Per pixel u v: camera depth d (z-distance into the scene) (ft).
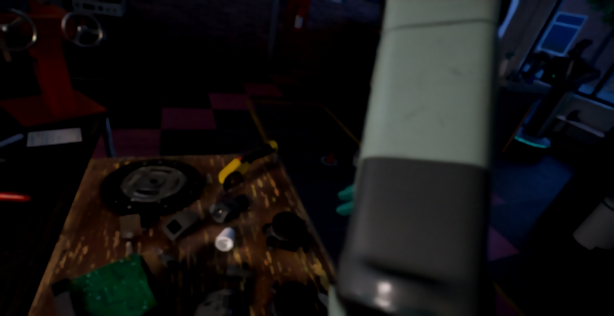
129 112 9.416
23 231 2.349
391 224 0.533
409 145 0.566
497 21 0.592
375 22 17.759
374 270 0.504
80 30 3.415
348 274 0.534
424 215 0.517
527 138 12.301
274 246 2.567
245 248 2.588
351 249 0.551
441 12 0.622
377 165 0.577
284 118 11.327
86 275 1.775
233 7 15.380
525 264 6.936
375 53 15.940
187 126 9.371
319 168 8.769
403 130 0.579
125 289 1.750
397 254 0.514
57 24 3.329
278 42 17.228
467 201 0.500
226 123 10.058
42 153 3.176
